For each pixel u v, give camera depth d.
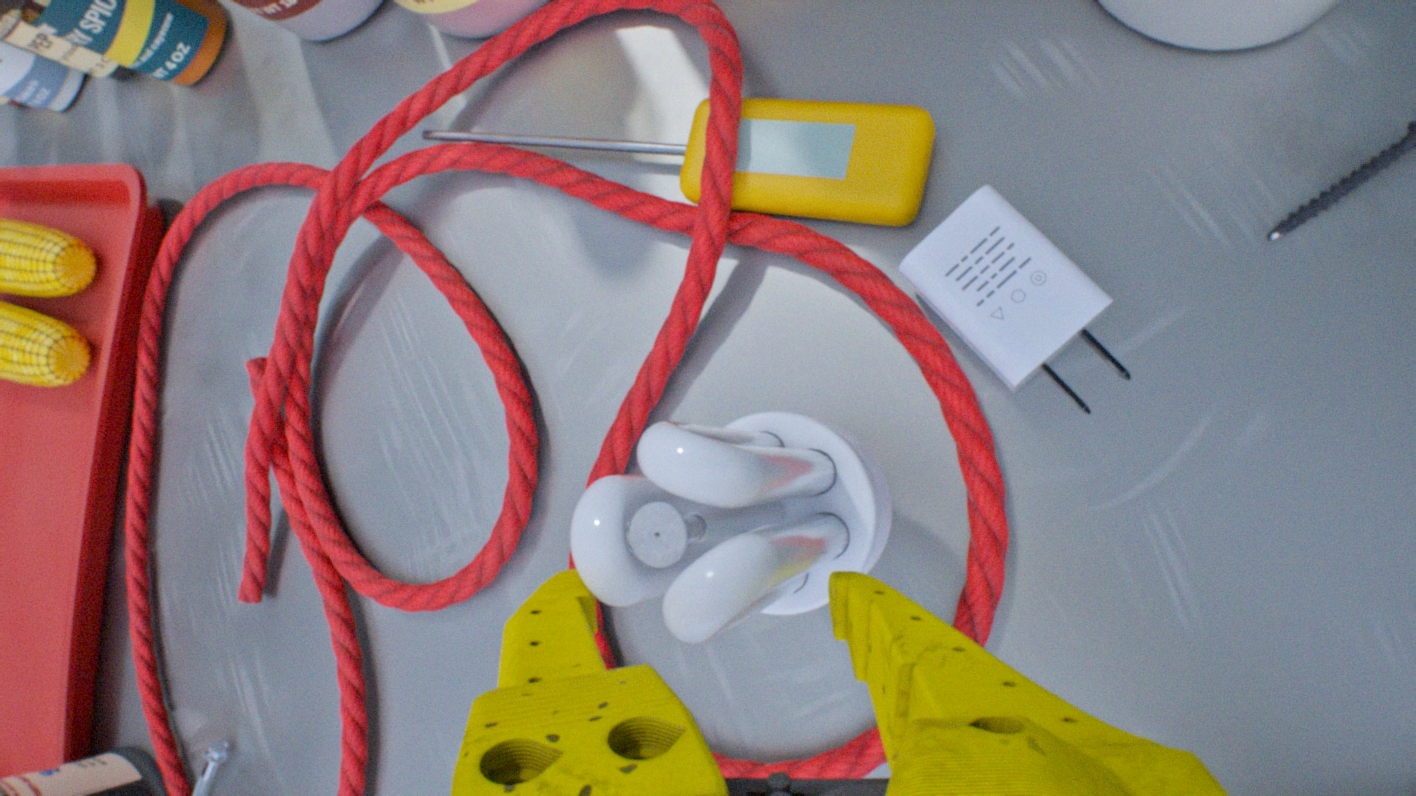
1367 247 0.168
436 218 0.293
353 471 0.298
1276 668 0.168
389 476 0.290
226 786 0.317
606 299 0.257
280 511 0.315
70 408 0.396
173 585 0.344
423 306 0.291
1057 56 0.204
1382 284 0.166
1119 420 0.190
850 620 0.121
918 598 0.206
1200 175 0.186
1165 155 0.190
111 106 0.417
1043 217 0.202
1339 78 0.173
